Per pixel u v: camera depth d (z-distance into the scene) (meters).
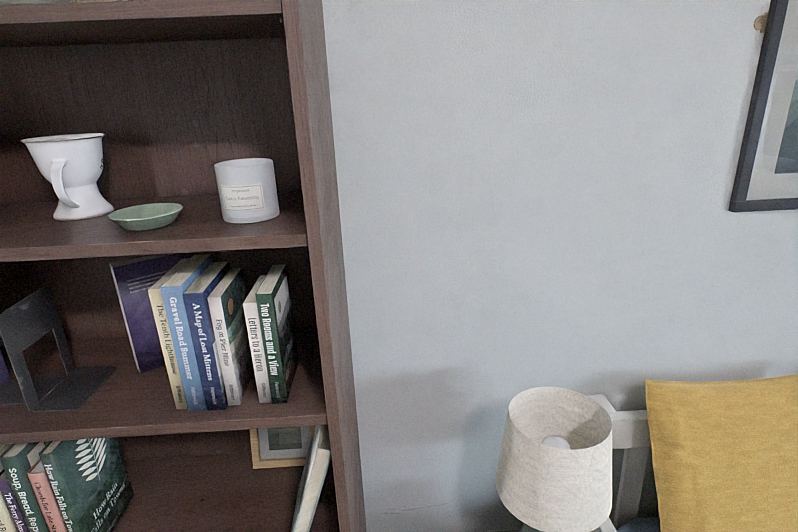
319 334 0.677
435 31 0.837
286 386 0.762
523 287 1.013
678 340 1.075
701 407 0.988
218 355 0.730
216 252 0.928
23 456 0.768
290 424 0.732
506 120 0.894
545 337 1.057
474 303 1.021
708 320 1.061
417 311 1.021
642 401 1.129
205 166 0.872
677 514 0.957
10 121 0.830
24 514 0.792
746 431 0.965
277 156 0.871
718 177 0.950
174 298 0.683
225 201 0.680
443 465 1.167
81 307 0.955
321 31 0.762
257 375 0.744
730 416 0.979
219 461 1.069
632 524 1.127
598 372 1.095
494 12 0.831
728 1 0.842
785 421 0.974
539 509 0.836
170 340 0.713
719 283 1.031
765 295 1.046
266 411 0.741
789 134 0.919
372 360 1.057
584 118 0.899
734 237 0.996
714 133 0.920
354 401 1.035
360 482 1.085
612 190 0.949
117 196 0.883
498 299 1.020
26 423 0.736
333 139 0.869
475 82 0.869
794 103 0.899
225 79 0.823
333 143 0.865
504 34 0.843
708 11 0.846
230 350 0.726
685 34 0.857
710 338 1.077
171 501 0.970
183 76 0.818
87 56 0.801
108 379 0.841
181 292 0.680
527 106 0.887
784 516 0.931
